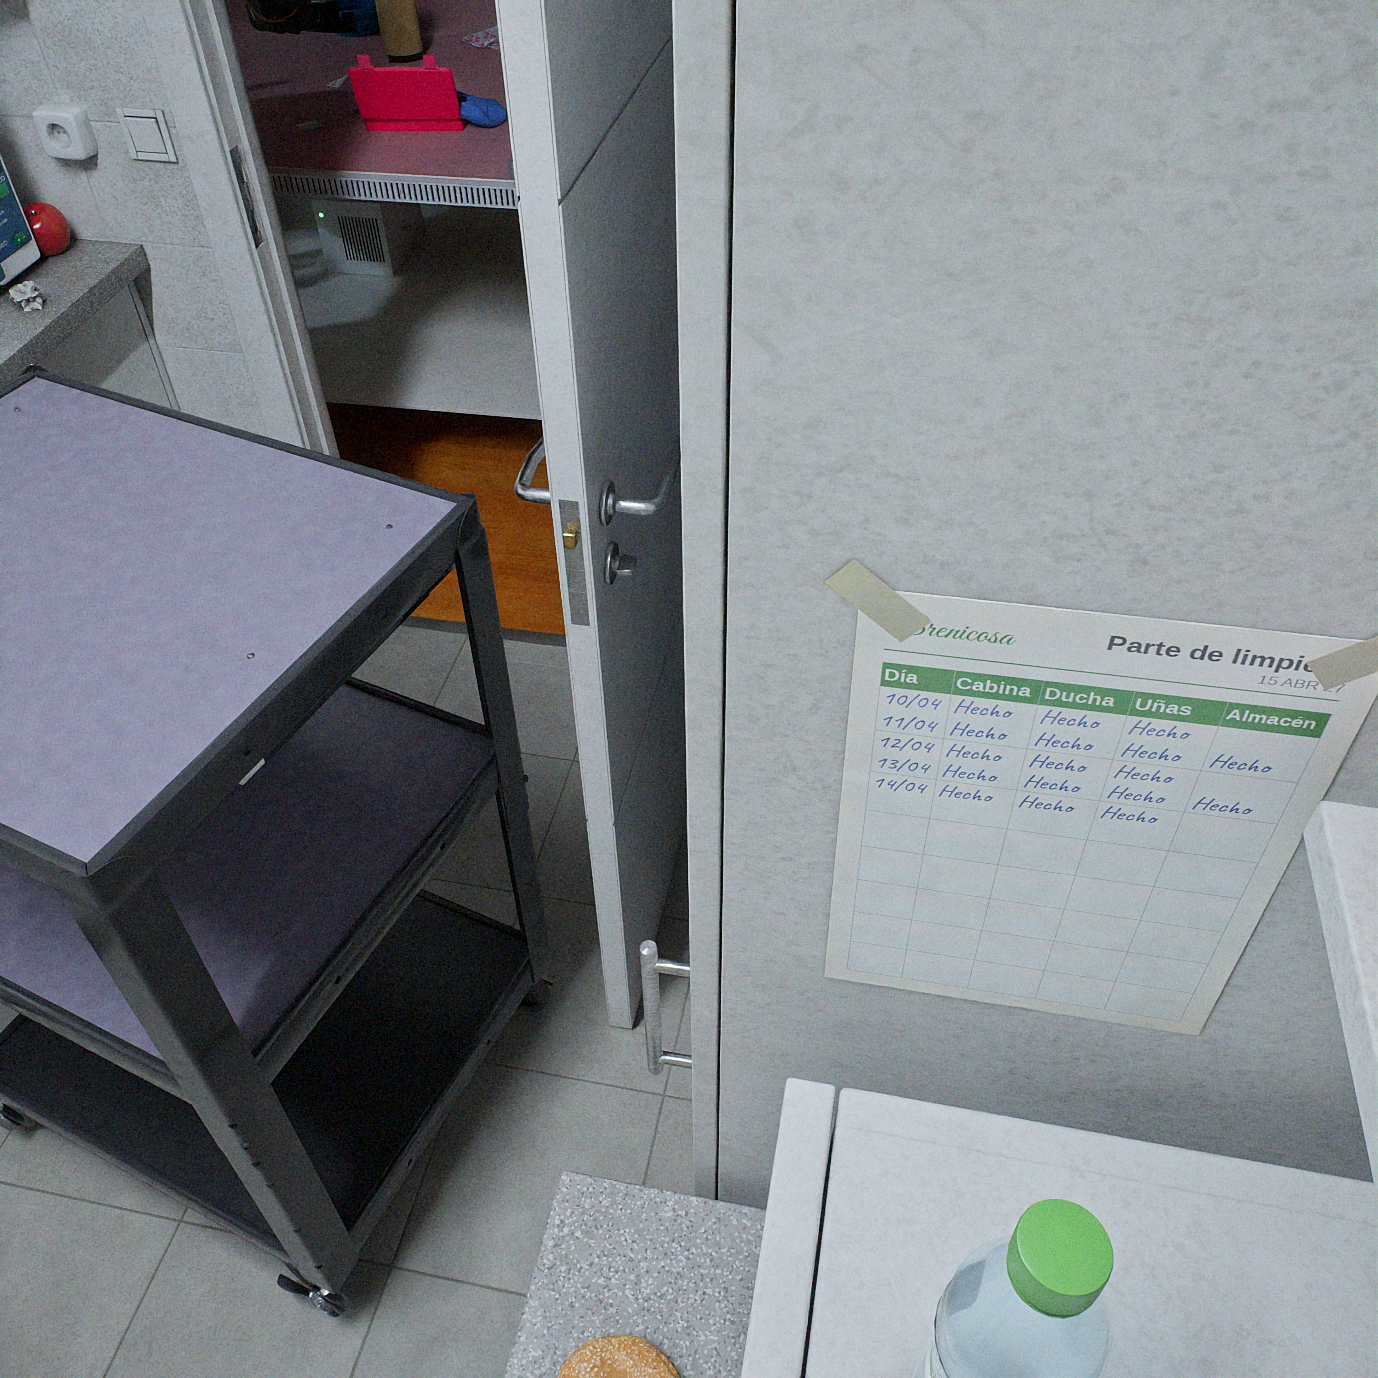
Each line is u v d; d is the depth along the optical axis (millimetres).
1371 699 489
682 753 2165
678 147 394
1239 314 394
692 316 435
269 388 2264
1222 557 459
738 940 704
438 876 2251
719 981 750
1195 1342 596
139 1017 1131
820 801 604
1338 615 466
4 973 1340
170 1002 1088
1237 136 357
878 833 610
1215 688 502
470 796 1513
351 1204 1627
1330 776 523
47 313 1931
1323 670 484
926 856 615
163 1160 1672
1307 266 379
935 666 524
